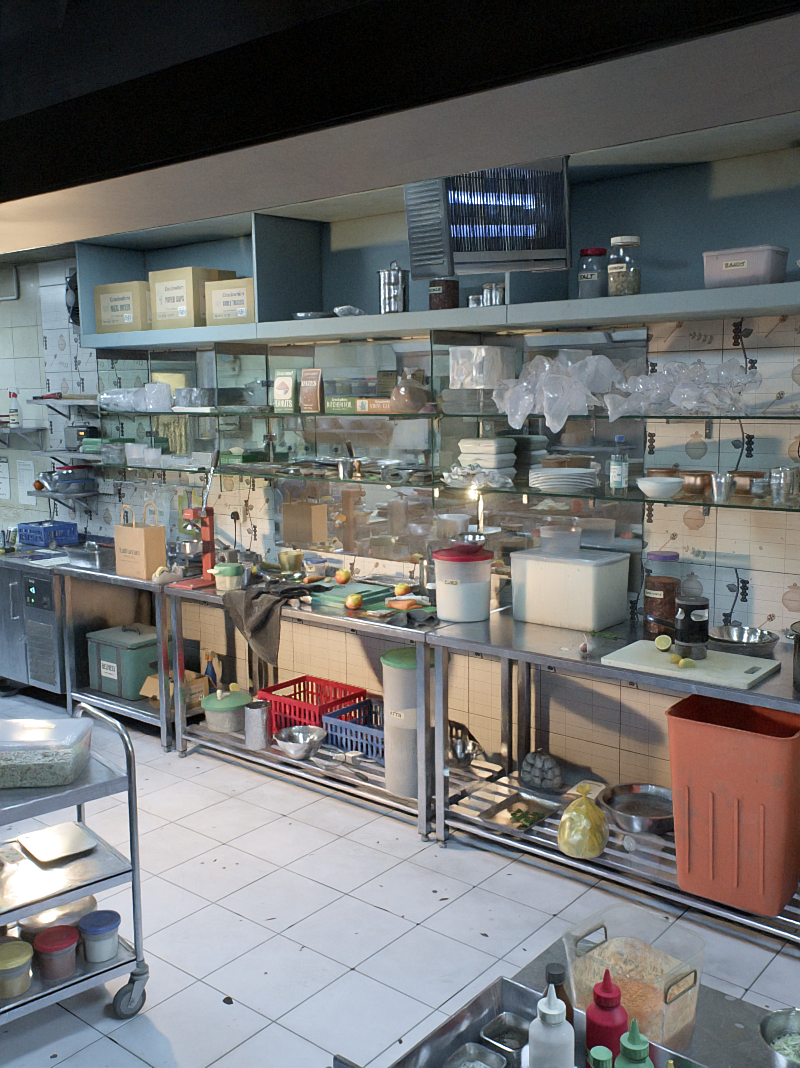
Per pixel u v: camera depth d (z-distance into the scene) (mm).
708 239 3708
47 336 6518
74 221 662
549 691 4387
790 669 3341
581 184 4003
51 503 6719
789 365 3588
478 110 408
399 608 4290
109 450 5564
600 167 3733
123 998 2934
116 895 3672
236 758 5004
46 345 6538
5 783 2802
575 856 3583
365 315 4230
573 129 440
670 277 3815
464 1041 1829
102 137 532
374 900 3605
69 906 3072
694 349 3799
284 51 444
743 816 3191
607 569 3870
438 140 455
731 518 3784
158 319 5227
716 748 3205
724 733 3179
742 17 321
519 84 374
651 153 3527
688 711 3456
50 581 5594
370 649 5035
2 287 6783
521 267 2465
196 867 3873
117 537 5158
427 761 4011
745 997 3029
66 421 6497
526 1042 1853
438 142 459
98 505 6382
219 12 623
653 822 3738
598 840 3600
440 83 394
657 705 4067
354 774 4404
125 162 522
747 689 3125
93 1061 2779
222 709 4902
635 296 3454
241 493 5513
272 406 4735
